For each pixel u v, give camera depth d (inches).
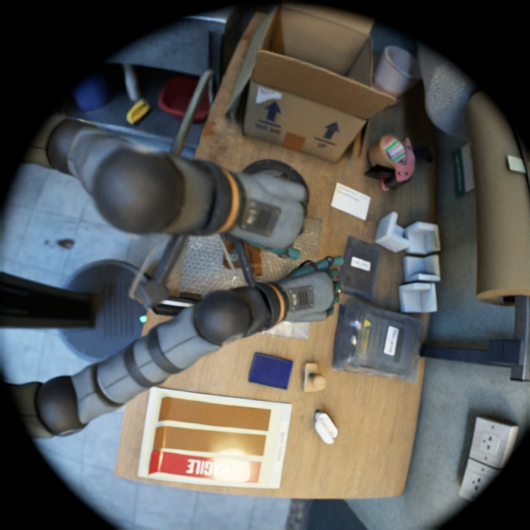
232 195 8.25
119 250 48.47
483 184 13.20
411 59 25.21
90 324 37.37
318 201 24.90
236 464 19.69
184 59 28.50
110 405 11.15
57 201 46.71
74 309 33.09
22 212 44.59
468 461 16.86
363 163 26.83
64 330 36.91
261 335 21.86
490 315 19.73
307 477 20.99
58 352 43.34
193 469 18.91
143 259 49.30
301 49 25.40
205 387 20.28
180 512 43.93
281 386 21.23
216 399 20.14
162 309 18.53
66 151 10.70
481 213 13.23
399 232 25.82
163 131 45.70
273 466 20.34
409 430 23.75
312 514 46.65
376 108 17.09
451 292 24.51
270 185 9.79
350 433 22.39
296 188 10.45
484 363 17.58
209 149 23.16
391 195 27.06
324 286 14.47
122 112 44.38
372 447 22.67
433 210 28.20
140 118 45.03
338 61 26.08
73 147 9.78
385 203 26.71
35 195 45.66
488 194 12.75
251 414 20.54
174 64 29.33
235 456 19.80
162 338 10.63
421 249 26.18
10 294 20.44
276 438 20.72
